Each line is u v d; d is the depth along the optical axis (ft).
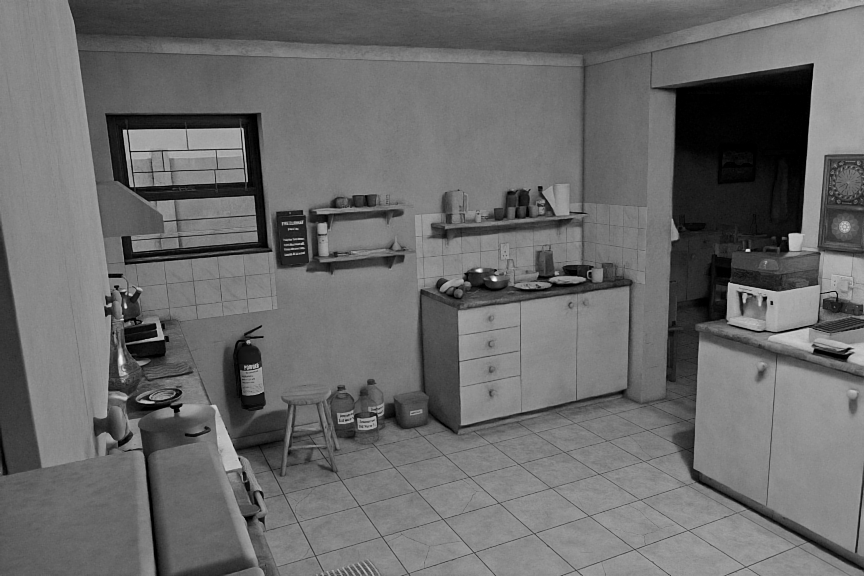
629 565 9.611
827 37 10.714
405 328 15.278
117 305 4.190
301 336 14.240
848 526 9.299
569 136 16.353
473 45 14.068
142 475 0.904
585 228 16.867
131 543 0.733
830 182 10.838
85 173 3.992
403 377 15.463
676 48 13.555
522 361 14.545
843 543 9.398
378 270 14.756
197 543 0.741
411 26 11.821
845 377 9.090
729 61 12.443
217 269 13.264
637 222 15.133
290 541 10.522
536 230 16.387
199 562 0.705
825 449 9.489
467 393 14.065
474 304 13.676
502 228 15.958
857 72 10.350
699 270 25.205
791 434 9.975
